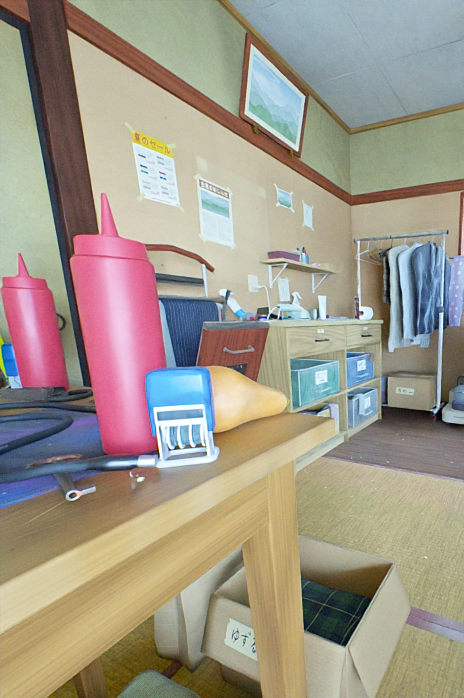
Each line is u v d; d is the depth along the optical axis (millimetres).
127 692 674
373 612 703
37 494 222
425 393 2699
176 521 221
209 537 287
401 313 2726
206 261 1621
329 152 2726
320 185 2616
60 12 1175
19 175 1129
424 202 2850
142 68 1415
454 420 2574
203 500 238
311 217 2571
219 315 1645
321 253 2730
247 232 2019
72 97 1222
